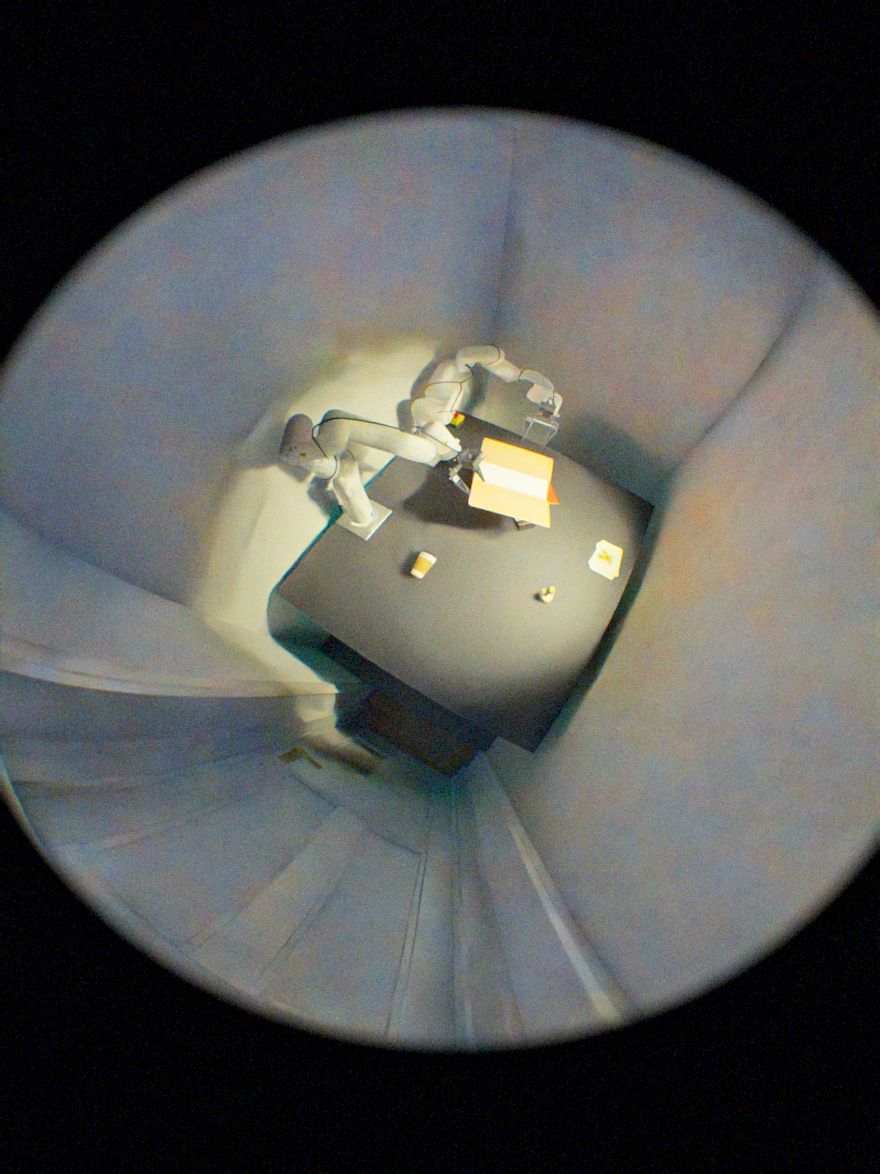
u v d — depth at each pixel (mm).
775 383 540
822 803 94
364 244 460
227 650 788
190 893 146
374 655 1106
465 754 1772
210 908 142
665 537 1209
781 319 385
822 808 88
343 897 370
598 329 1060
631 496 1384
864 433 164
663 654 740
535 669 1099
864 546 189
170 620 623
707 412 1086
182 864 199
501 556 1251
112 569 484
